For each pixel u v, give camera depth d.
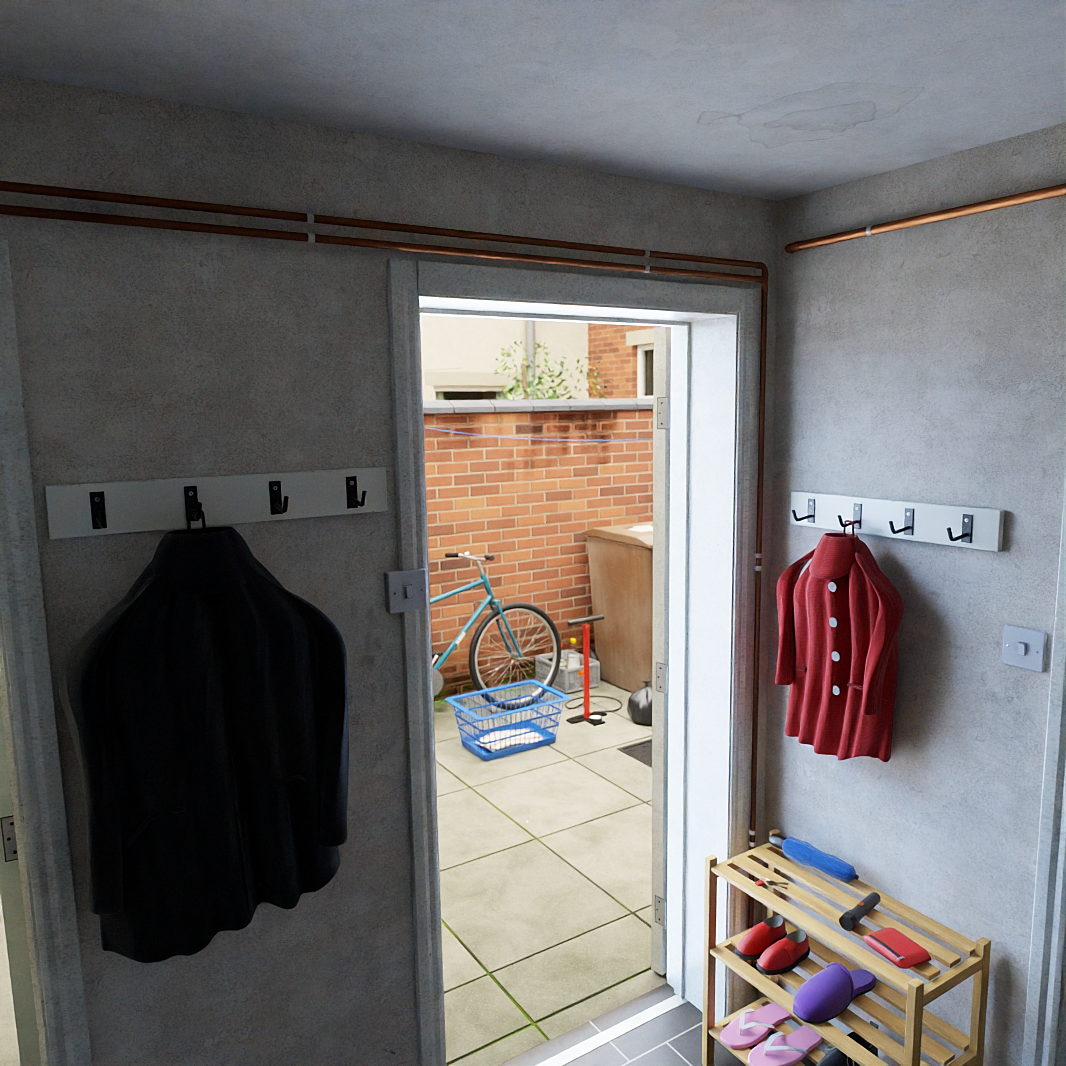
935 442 1.919
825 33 1.221
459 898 3.183
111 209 1.410
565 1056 2.395
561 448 5.629
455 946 2.899
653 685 2.607
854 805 2.200
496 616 5.072
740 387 2.216
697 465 2.363
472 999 2.637
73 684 1.337
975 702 1.895
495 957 2.837
